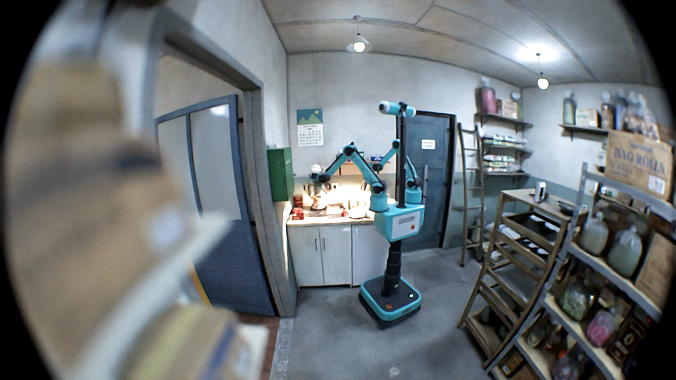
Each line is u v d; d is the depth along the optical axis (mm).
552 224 919
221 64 671
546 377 353
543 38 735
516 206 2755
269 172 1428
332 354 1364
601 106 696
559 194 1772
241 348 321
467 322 1329
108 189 100
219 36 555
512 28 854
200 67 631
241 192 1392
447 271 2343
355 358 1316
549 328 619
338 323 1716
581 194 458
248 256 1565
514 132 2420
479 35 1186
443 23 1168
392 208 1522
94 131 74
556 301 565
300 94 2126
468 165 2520
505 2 590
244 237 1512
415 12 1090
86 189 71
